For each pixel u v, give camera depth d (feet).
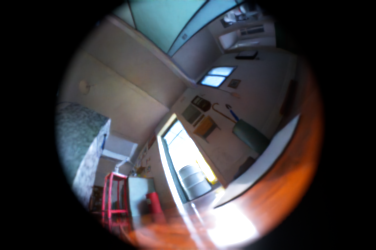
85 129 0.666
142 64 4.697
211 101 4.817
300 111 0.371
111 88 4.245
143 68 4.954
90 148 0.614
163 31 1.781
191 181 4.567
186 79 6.072
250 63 3.687
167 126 7.744
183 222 0.521
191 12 0.672
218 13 0.520
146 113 7.495
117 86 4.511
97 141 0.901
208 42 5.597
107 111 4.934
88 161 0.513
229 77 4.632
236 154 2.535
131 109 6.387
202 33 4.704
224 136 3.261
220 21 2.855
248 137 1.937
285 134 0.616
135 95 5.925
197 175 5.015
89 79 2.411
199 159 8.457
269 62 2.502
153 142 7.590
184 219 0.629
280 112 1.596
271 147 0.995
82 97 2.526
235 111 3.384
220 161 2.836
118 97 5.056
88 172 0.451
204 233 0.195
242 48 4.352
